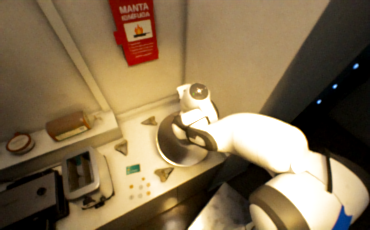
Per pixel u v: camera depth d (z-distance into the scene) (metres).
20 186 0.802
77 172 0.770
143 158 1.021
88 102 0.967
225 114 0.857
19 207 0.749
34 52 0.671
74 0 0.611
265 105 0.612
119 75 0.931
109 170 0.970
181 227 1.545
